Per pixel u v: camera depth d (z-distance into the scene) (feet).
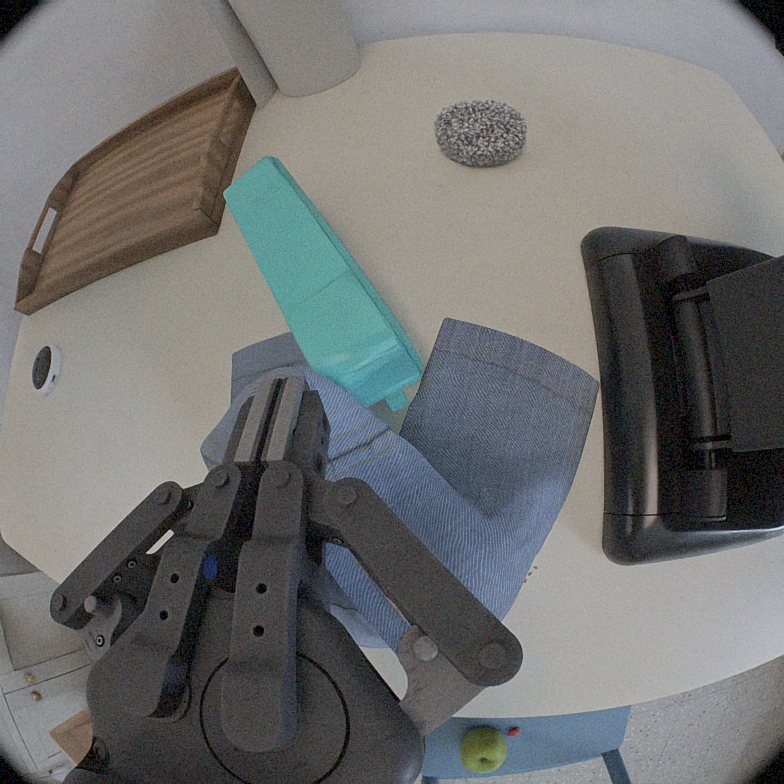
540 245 0.752
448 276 0.782
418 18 0.961
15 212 1.675
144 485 0.857
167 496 0.281
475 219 0.796
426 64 0.960
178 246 0.980
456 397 0.721
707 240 0.586
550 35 0.902
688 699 2.049
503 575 0.483
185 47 0.967
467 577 0.478
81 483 0.923
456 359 0.734
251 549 0.231
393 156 0.885
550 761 1.211
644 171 0.729
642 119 0.757
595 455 0.651
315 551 0.307
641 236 0.612
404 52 1.001
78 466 0.938
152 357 0.928
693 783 1.574
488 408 0.702
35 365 1.002
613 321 0.626
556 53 0.873
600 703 0.532
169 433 0.865
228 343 0.872
